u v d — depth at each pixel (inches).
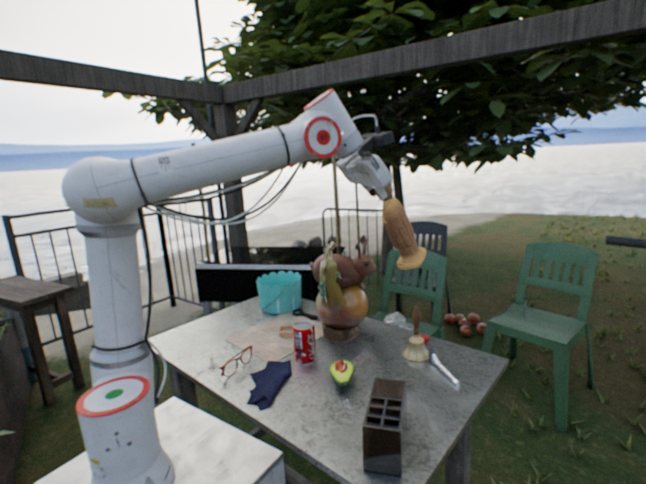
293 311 57.05
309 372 41.97
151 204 25.76
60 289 82.45
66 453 69.37
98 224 26.88
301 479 54.04
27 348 91.05
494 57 68.85
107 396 26.16
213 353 47.12
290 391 38.71
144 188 23.55
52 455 69.04
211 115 126.41
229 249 93.86
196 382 41.78
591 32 58.88
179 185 24.57
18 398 77.36
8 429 66.13
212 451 31.67
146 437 26.41
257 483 28.82
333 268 44.22
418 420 33.66
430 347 46.14
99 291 28.33
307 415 34.99
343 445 31.16
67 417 79.40
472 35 68.40
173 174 24.09
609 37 59.34
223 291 81.70
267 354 46.12
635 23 55.81
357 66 82.48
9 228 95.62
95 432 24.50
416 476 27.85
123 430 25.01
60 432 74.98
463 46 69.64
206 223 28.03
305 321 44.72
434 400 36.27
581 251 77.58
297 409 35.89
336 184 98.97
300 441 31.82
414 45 74.61
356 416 34.55
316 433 32.65
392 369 41.81
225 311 60.14
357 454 30.15
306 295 78.36
